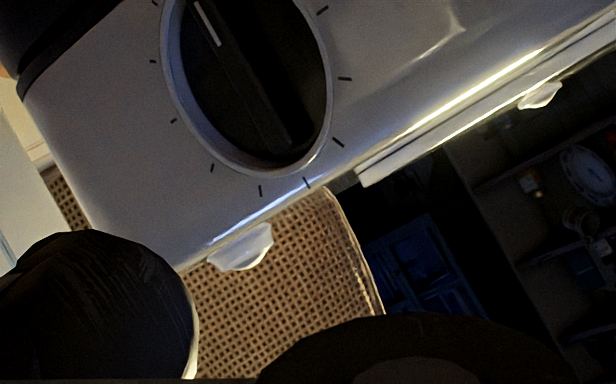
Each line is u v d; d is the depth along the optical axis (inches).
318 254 42.20
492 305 214.01
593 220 188.83
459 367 3.23
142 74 17.38
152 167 17.81
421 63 14.90
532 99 24.63
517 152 211.75
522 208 212.90
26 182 25.06
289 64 16.17
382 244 231.74
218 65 16.82
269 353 41.37
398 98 15.29
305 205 20.36
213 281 41.31
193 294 41.10
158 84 17.26
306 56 15.98
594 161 195.29
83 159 18.63
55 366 5.06
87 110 18.21
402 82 15.14
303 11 15.57
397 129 15.73
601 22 15.78
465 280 214.19
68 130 18.62
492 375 3.23
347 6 15.21
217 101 17.01
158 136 17.56
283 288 41.71
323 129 15.93
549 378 3.21
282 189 16.84
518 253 211.34
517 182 213.47
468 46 14.55
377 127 15.69
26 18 18.40
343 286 42.39
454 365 3.24
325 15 15.42
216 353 41.11
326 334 3.39
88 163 18.59
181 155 17.42
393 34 14.98
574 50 17.09
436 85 15.02
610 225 189.24
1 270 24.19
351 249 43.48
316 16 15.50
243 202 17.18
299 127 16.31
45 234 24.91
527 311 215.40
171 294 5.49
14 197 24.82
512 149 212.49
